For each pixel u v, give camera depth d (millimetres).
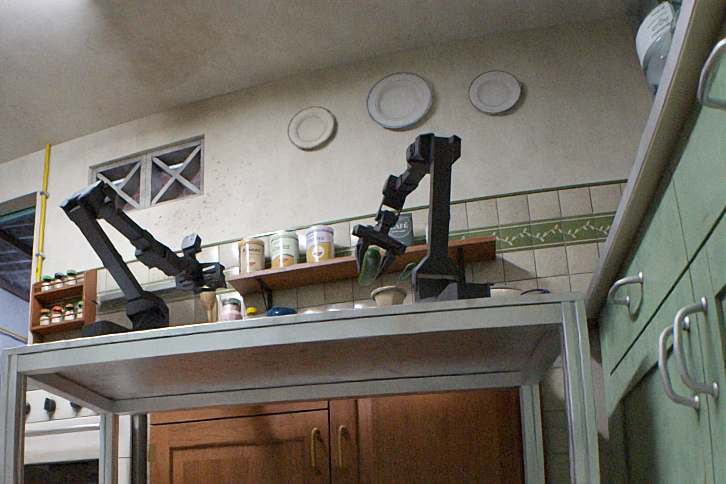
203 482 1762
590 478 975
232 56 2318
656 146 727
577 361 1001
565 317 1006
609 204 1951
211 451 1768
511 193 2071
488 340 1223
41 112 2607
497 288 1724
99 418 1855
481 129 2139
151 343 1198
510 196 2076
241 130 2495
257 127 2469
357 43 2241
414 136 2228
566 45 2045
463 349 1283
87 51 2255
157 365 1384
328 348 1279
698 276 705
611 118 1973
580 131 2010
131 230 1409
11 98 2497
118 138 2721
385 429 1594
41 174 2867
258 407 1723
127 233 1421
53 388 1418
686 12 513
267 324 1139
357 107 2320
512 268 2054
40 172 2871
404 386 1503
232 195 2479
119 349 1214
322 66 2375
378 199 2257
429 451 1549
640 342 1013
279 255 2227
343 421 1634
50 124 2696
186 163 2610
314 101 2388
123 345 1213
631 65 1955
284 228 2382
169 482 1801
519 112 2093
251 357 1336
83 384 1532
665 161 758
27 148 2865
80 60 2302
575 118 2019
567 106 2032
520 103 2094
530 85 2085
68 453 1884
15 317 5266
